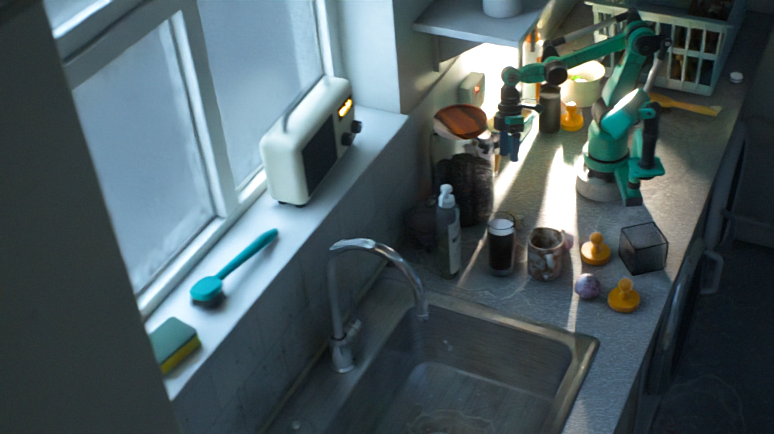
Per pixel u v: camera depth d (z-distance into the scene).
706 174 2.400
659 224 2.265
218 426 1.721
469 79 2.411
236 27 1.777
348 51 2.094
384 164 2.101
